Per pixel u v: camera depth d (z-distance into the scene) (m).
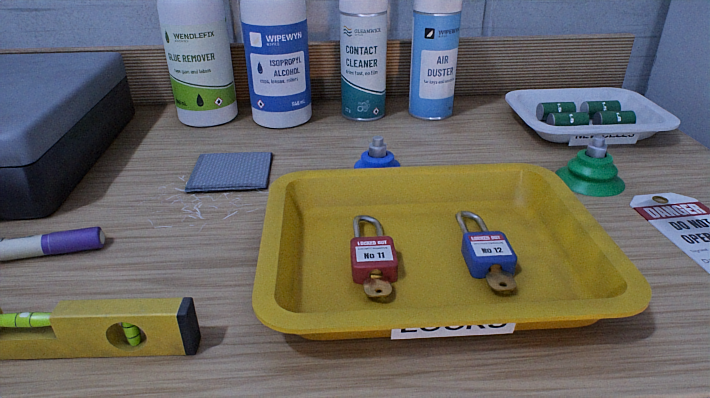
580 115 0.689
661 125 0.651
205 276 0.450
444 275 0.442
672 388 0.344
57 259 0.473
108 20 0.814
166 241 0.496
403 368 0.361
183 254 0.478
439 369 0.360
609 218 0.523
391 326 0.342
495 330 0.378
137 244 0.492
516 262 0.433
